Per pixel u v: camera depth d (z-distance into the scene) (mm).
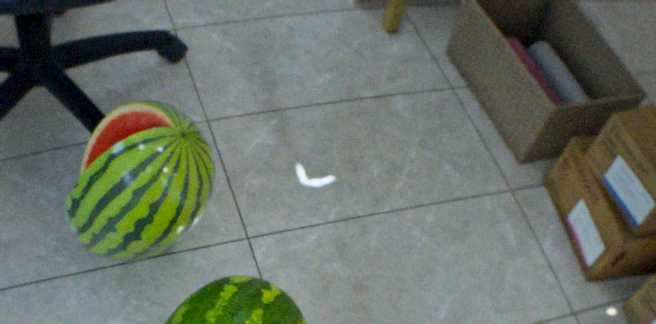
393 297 1326
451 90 1589
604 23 1781
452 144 1510
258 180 1432
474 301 1332
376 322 1301
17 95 1387
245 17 1661
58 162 1431
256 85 1554
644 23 1808
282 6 1688
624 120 1180
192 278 1323
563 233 1421
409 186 1448
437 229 1403
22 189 1397
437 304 1324
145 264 1331
